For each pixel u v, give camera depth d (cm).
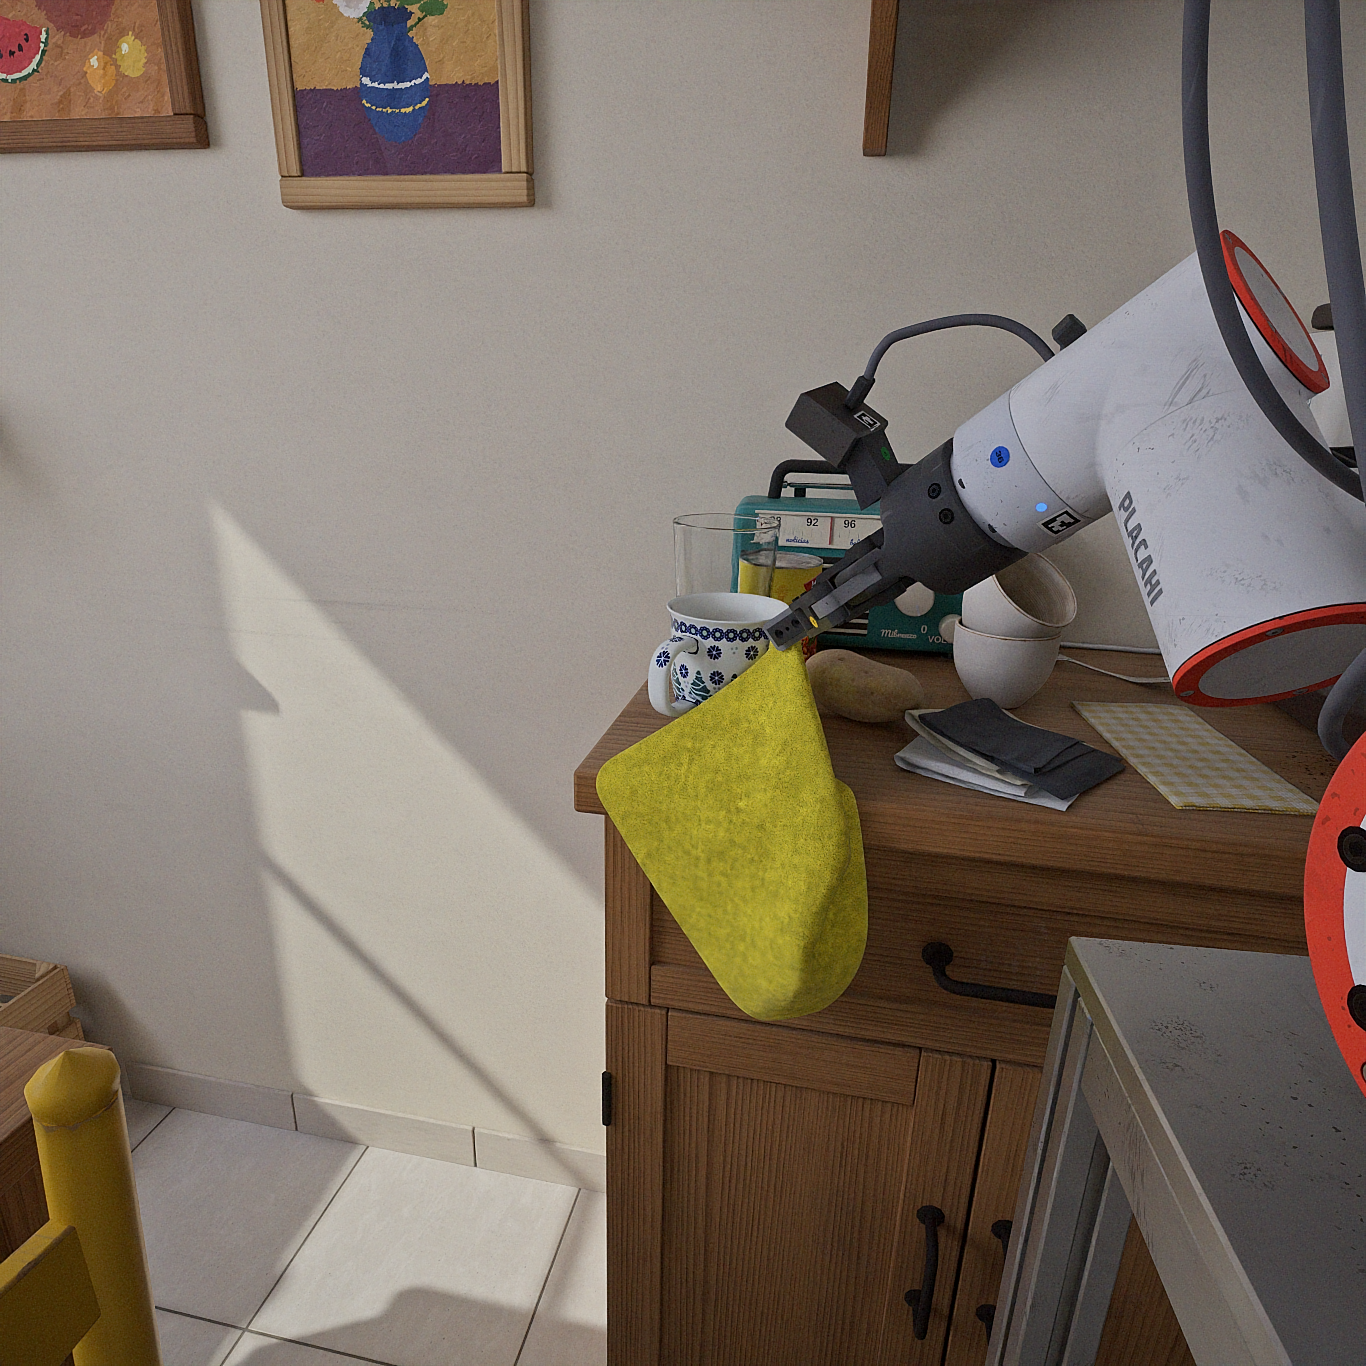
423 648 109.9
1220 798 57.6
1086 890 57.5
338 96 89.8
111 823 129.5
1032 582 74.6
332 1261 120.9
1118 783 60.3
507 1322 113.7
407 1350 110.1
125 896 133.6
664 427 95.5
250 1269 119.5
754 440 94.0
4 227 103.4
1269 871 52.5
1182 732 69.1
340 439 103.4
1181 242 80.9
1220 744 67.0
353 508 105.8
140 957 137.0
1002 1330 49.2
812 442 49.7
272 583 111.3
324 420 103.0
